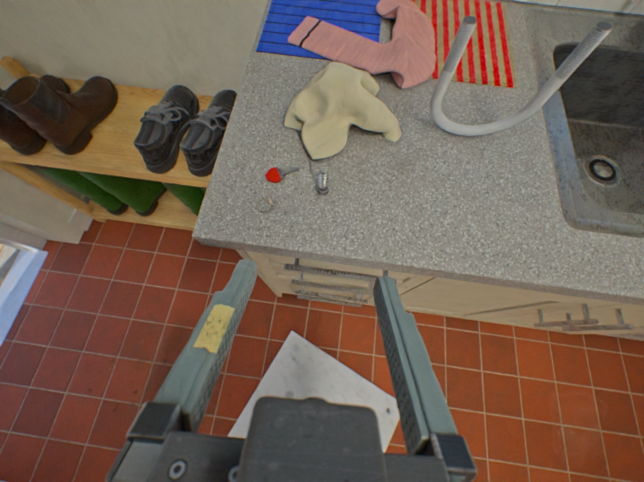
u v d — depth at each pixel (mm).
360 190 424
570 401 1132
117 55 866
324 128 436
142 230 1359
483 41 545
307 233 398
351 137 460
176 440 78
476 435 1084
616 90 621
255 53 525
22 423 1070
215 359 116
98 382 1124
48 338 1178
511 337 1217
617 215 415
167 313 1224
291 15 564
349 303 851
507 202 422
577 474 1047
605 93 630
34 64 945
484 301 771
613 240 403
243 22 719
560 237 403
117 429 1069
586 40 305
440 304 912
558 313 745
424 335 1211
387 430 1071
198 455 75
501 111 485
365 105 404
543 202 423
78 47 858
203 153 773
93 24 781
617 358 1193
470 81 506
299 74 508
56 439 1056
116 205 1227
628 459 1066
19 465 1024
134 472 77
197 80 914
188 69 878
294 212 409
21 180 1053
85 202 1322
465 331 1221
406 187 428
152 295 1250
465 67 519
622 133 689
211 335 122
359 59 511
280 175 427
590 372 1173
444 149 454
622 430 1099
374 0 586
